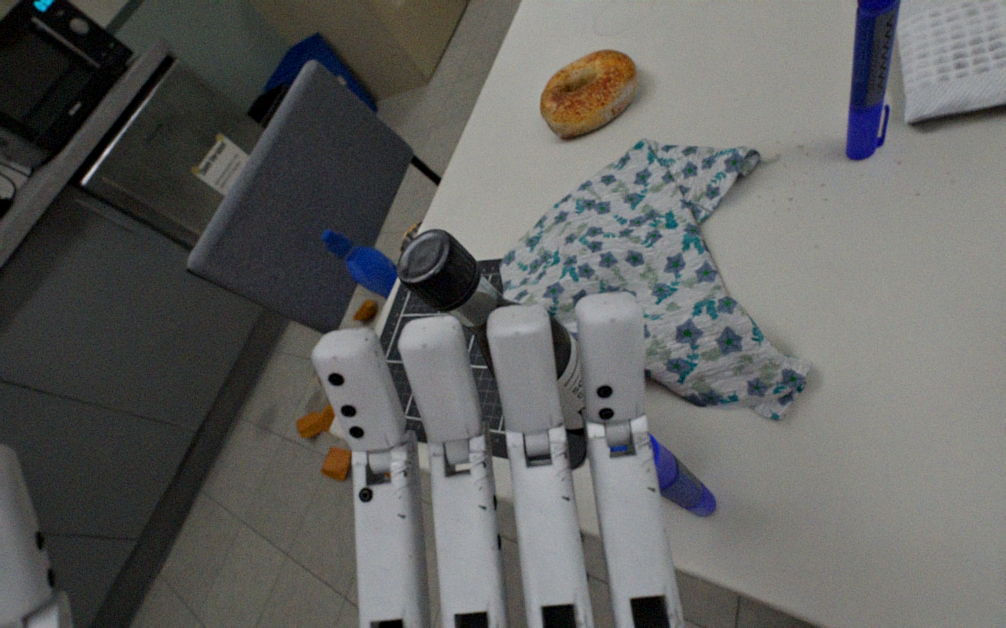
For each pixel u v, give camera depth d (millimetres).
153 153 1516
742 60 380
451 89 2241
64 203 1380
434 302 175
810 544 220
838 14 351
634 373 99
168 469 1652
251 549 1496
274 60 2406
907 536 204
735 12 410
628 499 104
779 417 248
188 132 1592
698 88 392
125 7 1902
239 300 1807
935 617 189
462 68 2282
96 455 1484
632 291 327
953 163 263
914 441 217
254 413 1847
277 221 741
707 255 305
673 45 433
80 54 1456
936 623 188
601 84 413
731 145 348
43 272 1354
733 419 262
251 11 2297
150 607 1630
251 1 2277
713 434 263
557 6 581
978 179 253
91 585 1499
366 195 869
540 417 105
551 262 353
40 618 81
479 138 535
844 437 232
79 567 1471
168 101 1539
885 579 201
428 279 163
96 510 1495
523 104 520
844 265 268
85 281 1432
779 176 315
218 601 1465
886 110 263
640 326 94
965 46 274
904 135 284
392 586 105
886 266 257
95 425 1477
